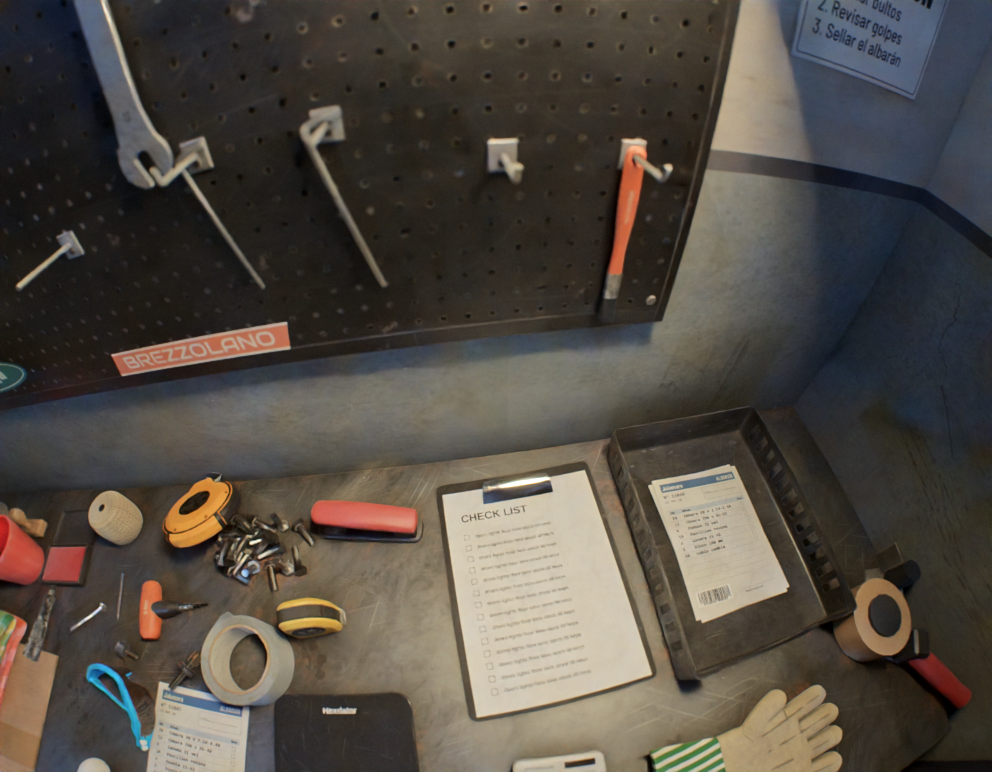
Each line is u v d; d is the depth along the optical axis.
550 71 0.258
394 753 0.349
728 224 0.398
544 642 0.448
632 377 0.568
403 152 0.290
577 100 0.277
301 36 0.211
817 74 0.272
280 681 0.384
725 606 0.460
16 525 0.420
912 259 0.416
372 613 0.473
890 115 0.297
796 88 0.284
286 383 0.475
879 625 0.365
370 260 0.347
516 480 0.584
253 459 0.579
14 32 0.131
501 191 0.328
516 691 0.409
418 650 0.445
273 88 0.233
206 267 0.325
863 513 0.545
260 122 0.248
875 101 0.287
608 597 0.482
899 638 0.353
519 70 0.256
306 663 0.424
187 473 0.584
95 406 0.439
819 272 0.465
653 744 0.361
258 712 0.376
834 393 0.609
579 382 0.558
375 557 0.524
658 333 0.510
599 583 0.495
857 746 0.310
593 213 0.355
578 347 0.507
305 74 0.231
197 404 0.474
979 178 0.286
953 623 0.345
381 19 0.214
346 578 0.503
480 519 0.559
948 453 0.386
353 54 0.229
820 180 0.361
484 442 0.629
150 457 0.539
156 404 0.460
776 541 0.515
